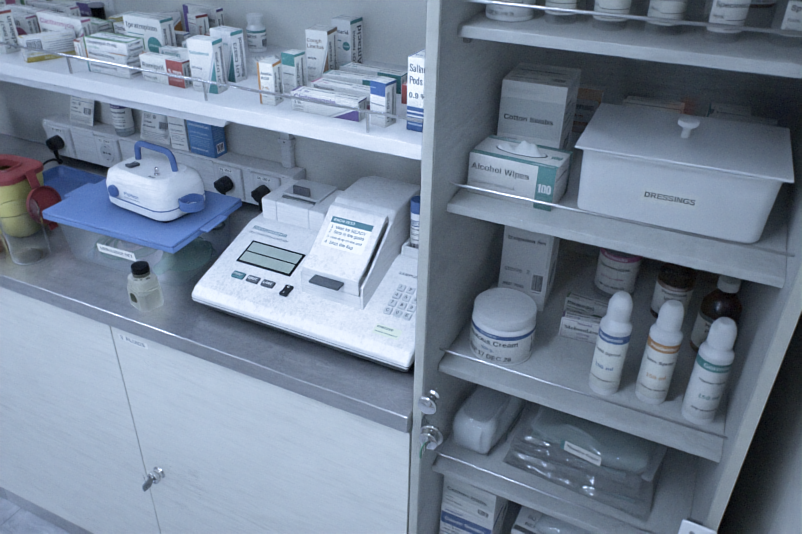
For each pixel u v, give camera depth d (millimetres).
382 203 1294
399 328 1203
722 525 1425
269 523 1471
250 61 1397
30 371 1621
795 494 901
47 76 1349
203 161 1710
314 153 1630
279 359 1225
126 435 1564
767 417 1237
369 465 1230
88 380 1524
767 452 1155
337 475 1286
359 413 1153
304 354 1238
